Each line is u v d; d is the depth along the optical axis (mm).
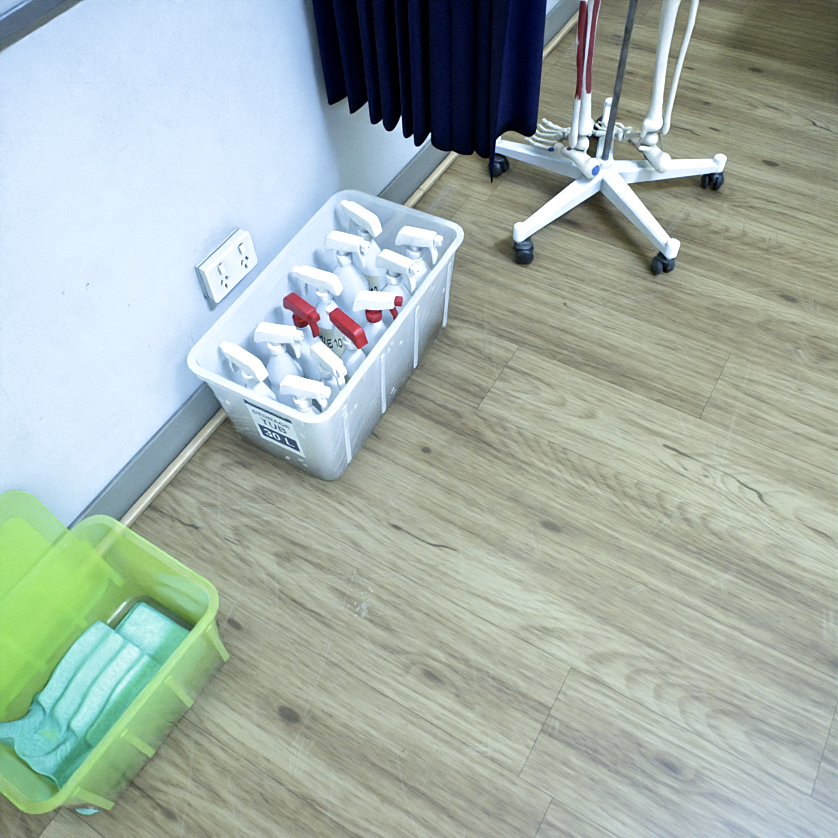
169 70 1136
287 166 1477
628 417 1555
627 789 1164
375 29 1268
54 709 1240
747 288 1745
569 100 2191
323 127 1527
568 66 2290
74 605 1371
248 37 1249
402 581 1372
